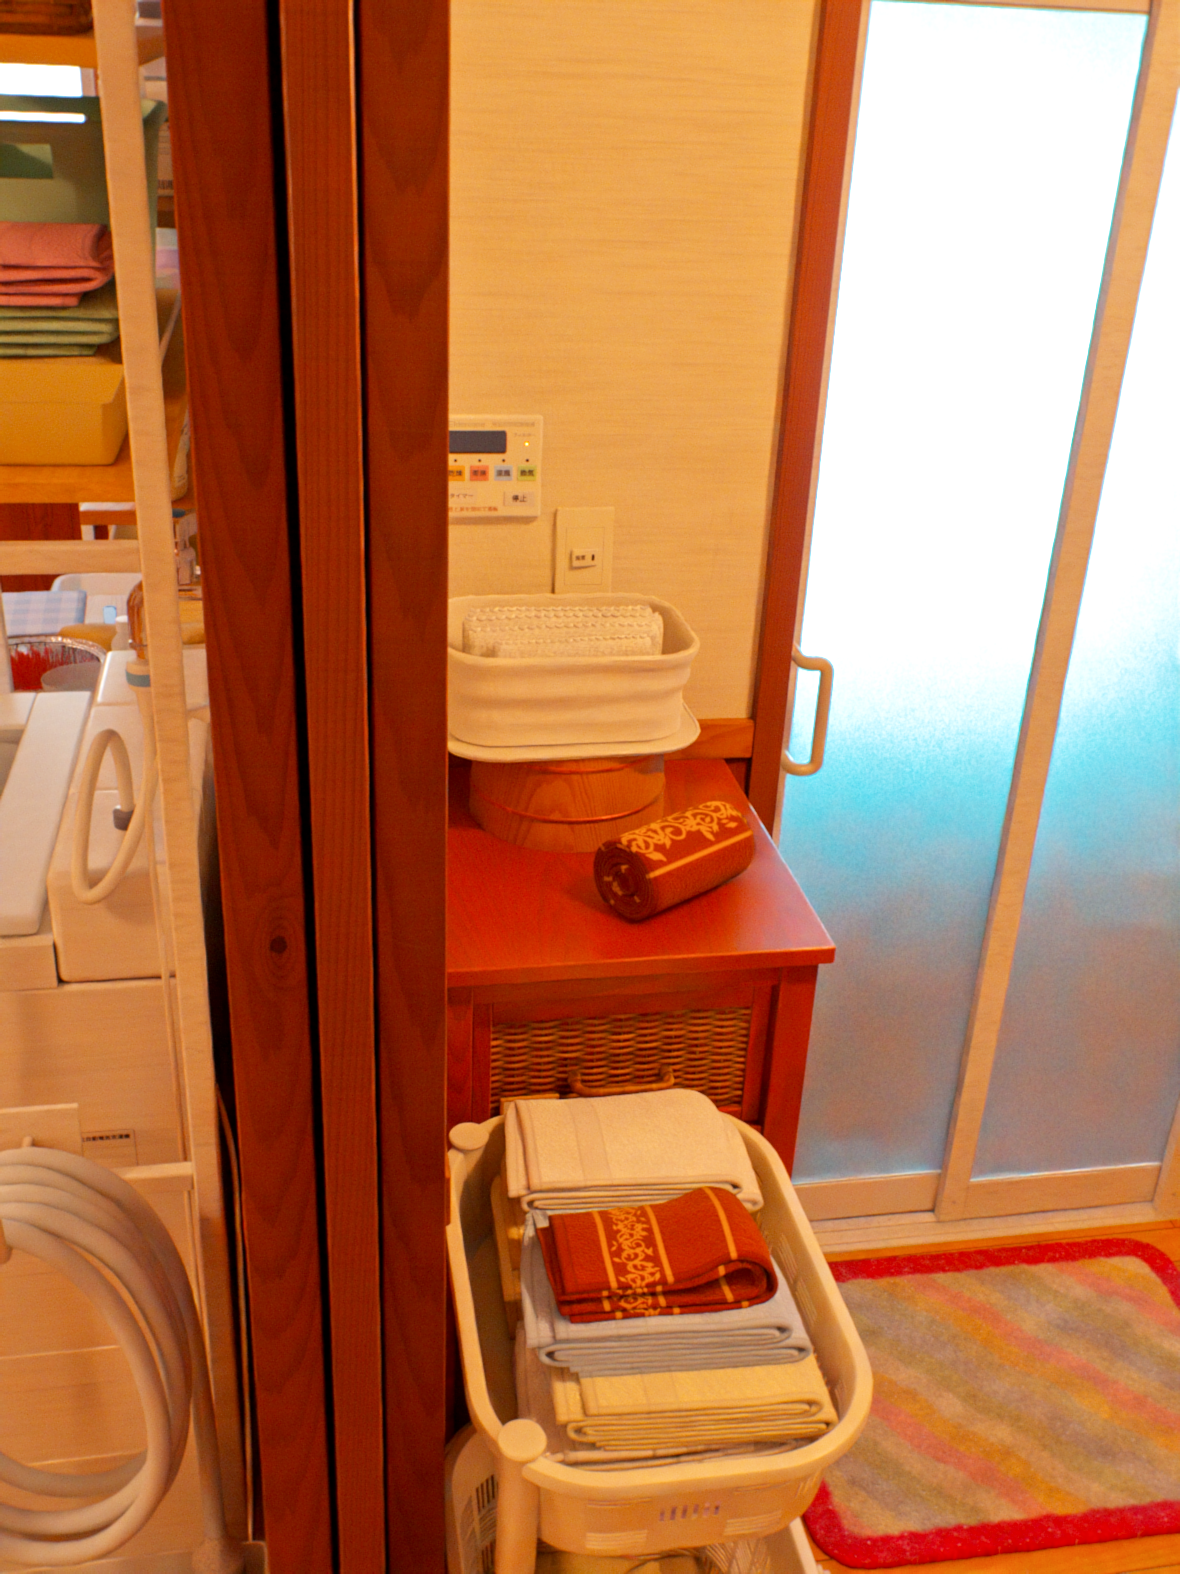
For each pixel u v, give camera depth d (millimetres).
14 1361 1646
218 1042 1728
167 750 1126
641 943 1587
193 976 1212
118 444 1108
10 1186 1177
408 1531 1292
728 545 1902
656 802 1802
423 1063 1088
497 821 1772
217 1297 1357
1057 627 2150
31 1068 1494
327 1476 1249
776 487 1869
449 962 1539
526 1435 1195
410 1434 1244
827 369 1961
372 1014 972
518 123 1649
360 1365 1098
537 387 1775
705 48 1650
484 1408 1228
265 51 795
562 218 1699
